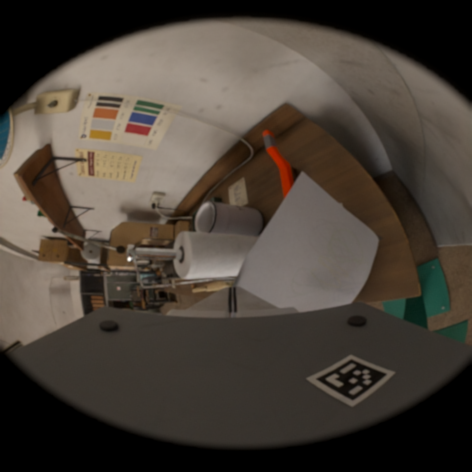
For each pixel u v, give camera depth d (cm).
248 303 8.0
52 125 16.6
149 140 43.2
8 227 54.1
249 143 50.3
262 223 47.7
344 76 14.1
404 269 19.5
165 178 68.4
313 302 18.3
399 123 19.2
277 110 34.9
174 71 16.6
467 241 16.9
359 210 27.7
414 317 30.7
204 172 69.1
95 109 20.9
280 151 45.8
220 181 73.0
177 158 56.6
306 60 13.4
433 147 14.4
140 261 84.4
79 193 60.5
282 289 15.5
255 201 53.0
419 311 32.5
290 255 15.5
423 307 33.4
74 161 39.1
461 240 20.7
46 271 227.8
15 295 78.2
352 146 54.2
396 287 19.8
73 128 23.8
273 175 47.6
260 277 13.9
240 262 31.1
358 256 20.2
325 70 15.8
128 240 80.1
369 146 52.6
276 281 14.9
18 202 40.0
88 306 409.2
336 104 31.5
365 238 20.7
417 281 16.9
